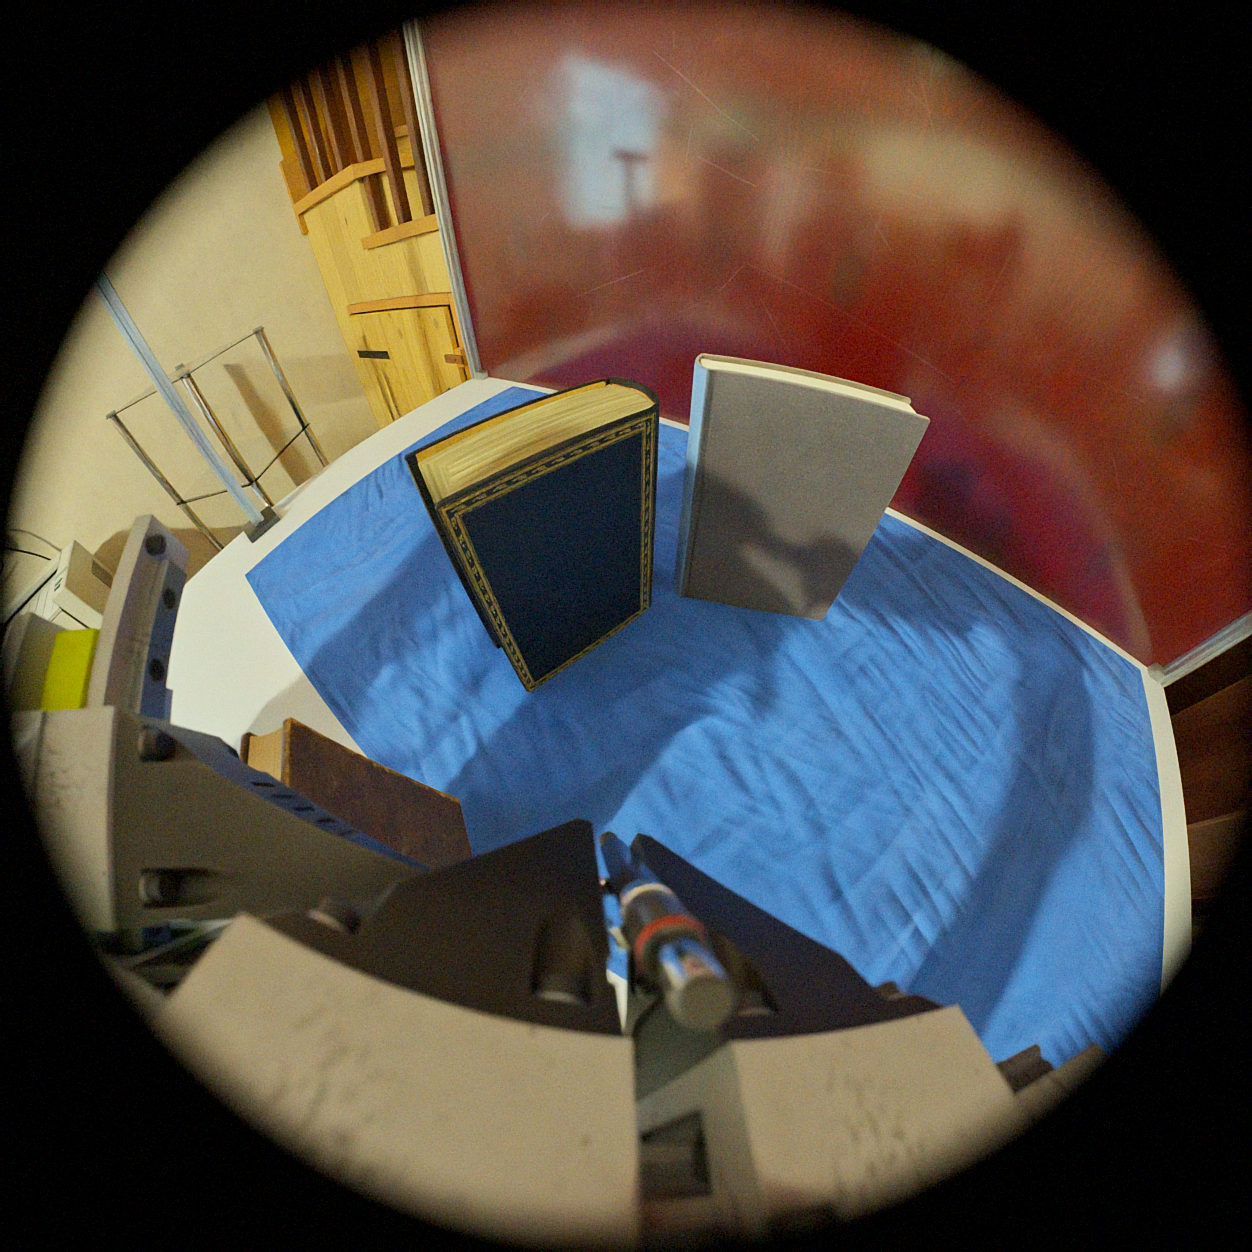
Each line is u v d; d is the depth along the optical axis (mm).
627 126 268
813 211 271
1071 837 223
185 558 75
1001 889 211
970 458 362
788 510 272
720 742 299
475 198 413
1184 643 267
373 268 739
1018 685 319
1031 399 273
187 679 308
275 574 402
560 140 305
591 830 86
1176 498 210
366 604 374
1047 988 154
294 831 57
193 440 313
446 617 365
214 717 286
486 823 259
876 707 313
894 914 214
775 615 369
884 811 261
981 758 278
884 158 197
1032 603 385
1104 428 234
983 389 302
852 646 349
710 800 273
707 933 54
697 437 241
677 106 233
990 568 420
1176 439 183
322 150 487
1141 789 233
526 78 243
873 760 286
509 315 576
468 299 586
